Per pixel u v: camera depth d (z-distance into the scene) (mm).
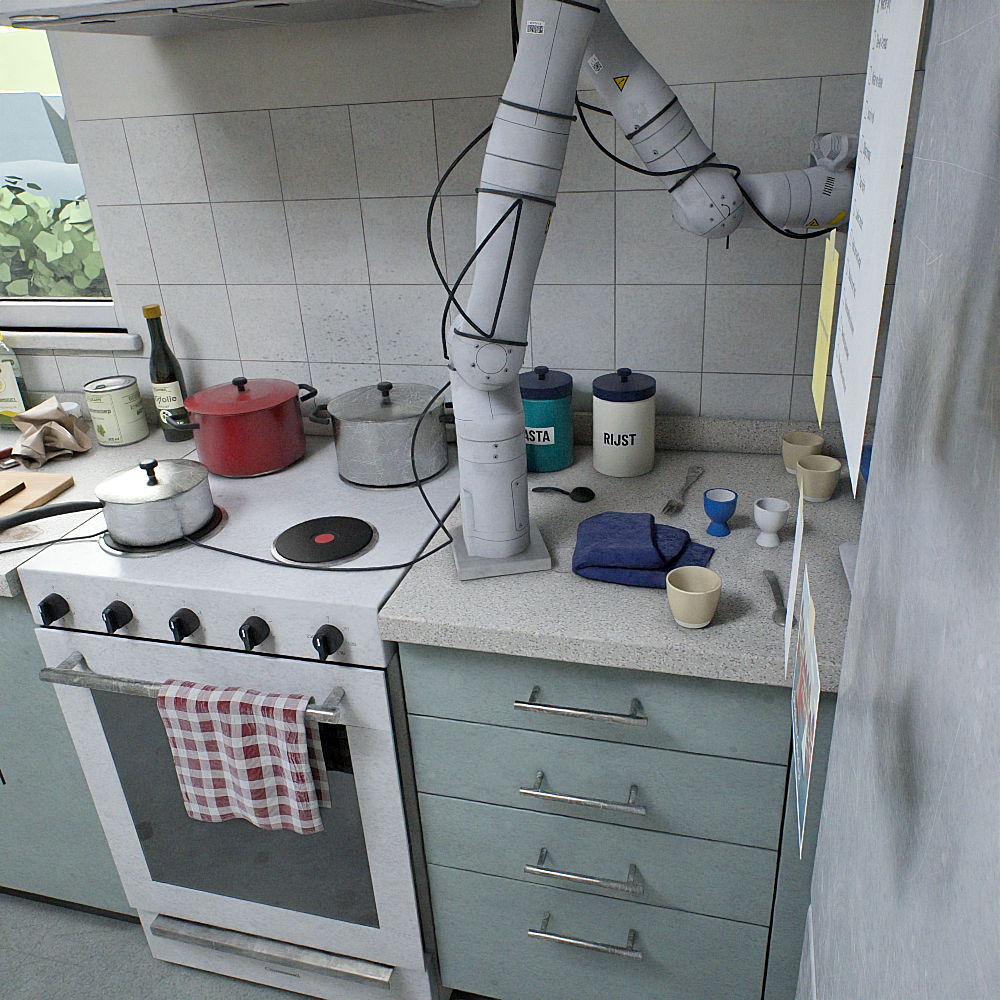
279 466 1540
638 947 1307
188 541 1308
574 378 1555
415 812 1331
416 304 1575
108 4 1031
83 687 1345
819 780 1086
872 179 350
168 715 1214
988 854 345
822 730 1053
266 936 1503
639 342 1495
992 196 406
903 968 479
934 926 420
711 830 1169
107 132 1591
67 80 1570
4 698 1459
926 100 590
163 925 1546
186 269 1670
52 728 1460
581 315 1502
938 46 561
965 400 430
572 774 1192
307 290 1621
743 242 1381
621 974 1344
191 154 1566
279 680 1223
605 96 1007
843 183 1056
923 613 490
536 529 1258
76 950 1735
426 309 1574
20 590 1296
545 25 912
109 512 1285
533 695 1124
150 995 1638
